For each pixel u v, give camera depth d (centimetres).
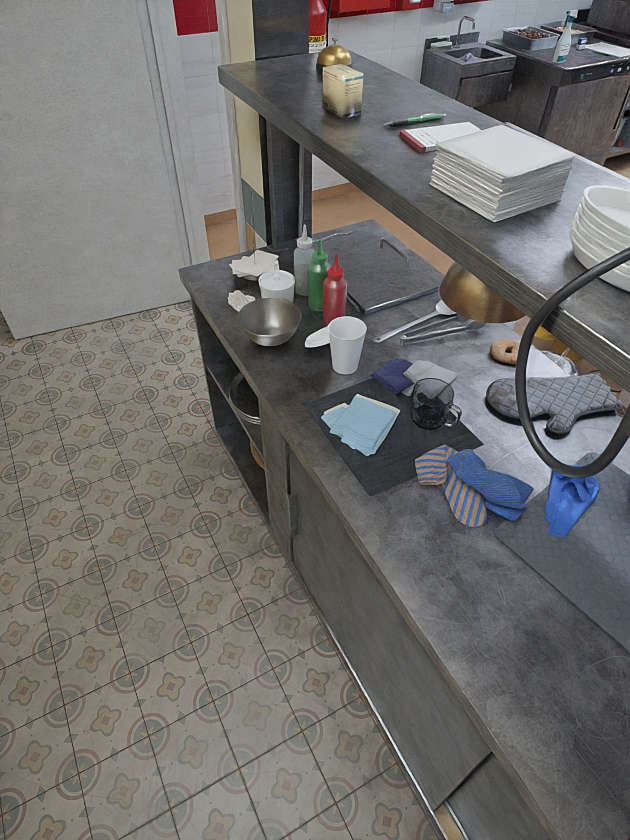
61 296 279.3
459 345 144.6
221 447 237.6
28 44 208.2
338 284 140.1
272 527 185.7
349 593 133.6
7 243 252.3
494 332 148.6
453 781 113.0
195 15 291.3
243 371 140.1
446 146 85.1
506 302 98.0
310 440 121.5
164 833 145.8
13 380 265.2
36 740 160.4
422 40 359.9
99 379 266.3
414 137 103.0
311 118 112.0
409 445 120.6
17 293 269.5
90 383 264.3
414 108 116.7
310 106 117.0
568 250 77.2
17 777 154.1
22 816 148.0
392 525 106.7
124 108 234.8
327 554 139.2
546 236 79.8
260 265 164.9
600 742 81.5
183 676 173.0
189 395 259.3
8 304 271.3
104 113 233.1
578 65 341.1
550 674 88.0
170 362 275.3
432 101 119.9
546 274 72.9
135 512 214.5
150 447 237.2
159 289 298.5
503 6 371.7
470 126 107.3
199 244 296.1
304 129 108.9
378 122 110.8
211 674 173.5
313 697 169.1
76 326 294.6
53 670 173.8
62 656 176.8
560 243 78.5
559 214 84.5
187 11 288.4
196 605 188.9
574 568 100.3
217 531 209.0
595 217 69.1
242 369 140.4
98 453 234.6
